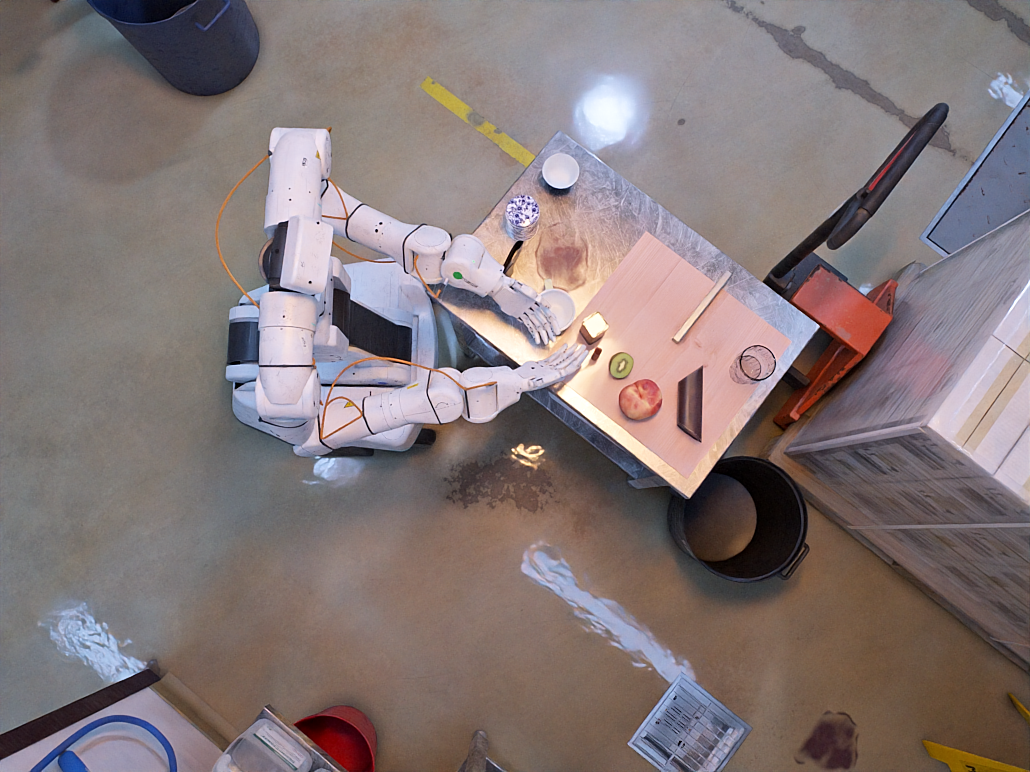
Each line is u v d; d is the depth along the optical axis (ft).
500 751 8.744
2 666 8.878
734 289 6.529
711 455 6.360
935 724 8.755
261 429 8.769
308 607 8.948
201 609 8.950
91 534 9.059
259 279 9.424
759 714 8.780
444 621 8.922
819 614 8.912
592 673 8.844
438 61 9.758
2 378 9.290
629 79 9.717
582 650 8.876
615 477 9.114
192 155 9.622
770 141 9.610
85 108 9.706
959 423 5.644
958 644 8.862
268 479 9.129
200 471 9.144
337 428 5.899
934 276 8.172
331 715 7.953
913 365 6.810
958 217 9.481
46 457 9.172
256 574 8.996
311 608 8.946
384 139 9.634
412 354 8.303
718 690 8.814
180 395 9.255
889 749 8.724
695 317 6.406
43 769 6.283
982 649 8.853
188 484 9.126
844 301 7.902
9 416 9.233
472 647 8.885
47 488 9.127
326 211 6.129
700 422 6.236
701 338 6.469
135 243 9.487
